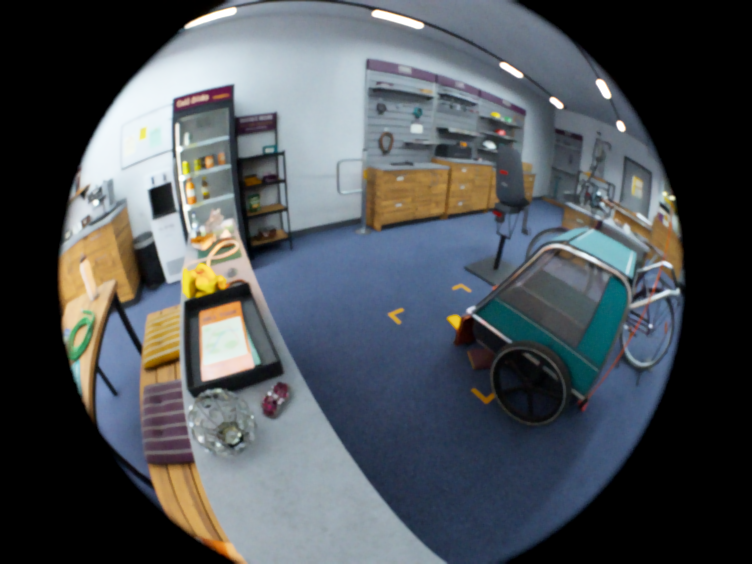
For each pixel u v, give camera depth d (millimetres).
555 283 1417
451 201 3696
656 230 3014
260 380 441
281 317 1896
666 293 453
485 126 3926
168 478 449
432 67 2918
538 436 1051
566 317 1384
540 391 1016
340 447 349
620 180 4072
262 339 535
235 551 293
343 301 2092
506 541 548
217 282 667
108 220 1346
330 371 1501
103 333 660
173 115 1358
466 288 2287
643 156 2966
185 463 532
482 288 2293
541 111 4685
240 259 851
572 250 838
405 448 1091
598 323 786
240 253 887
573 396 915
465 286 2315
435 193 3501
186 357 432
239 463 299
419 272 2503
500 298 1226
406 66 2692
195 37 1233
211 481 257
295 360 1556
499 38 1986
